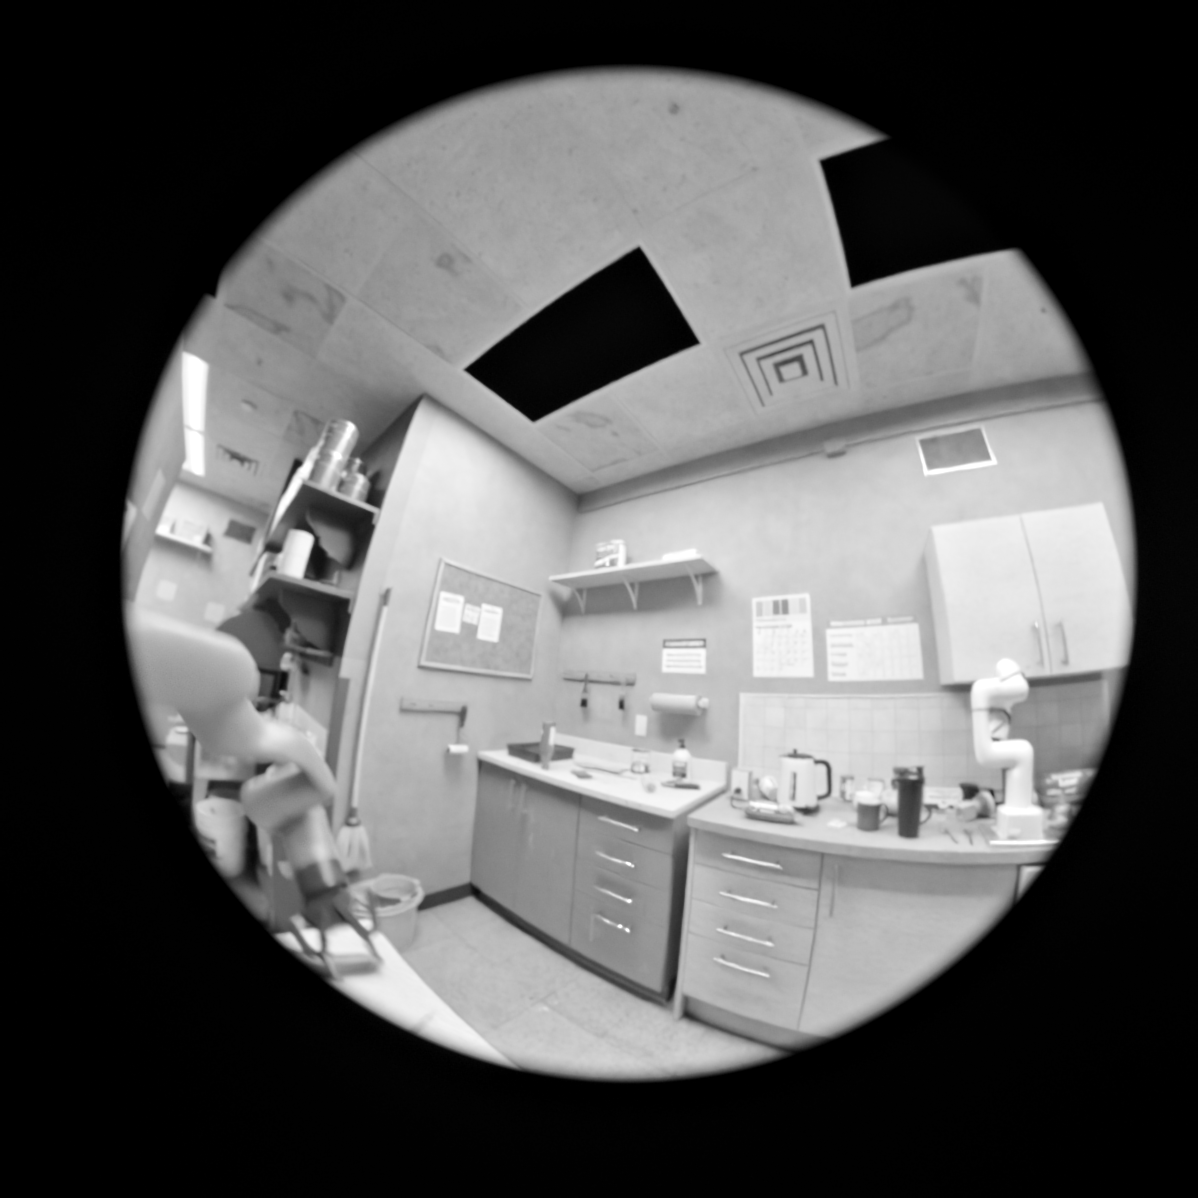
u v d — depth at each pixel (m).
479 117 0.722
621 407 2.043
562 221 1.087
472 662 2.044
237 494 3.254
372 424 2.233
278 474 2.859
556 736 2.418
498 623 2.230
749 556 2.040
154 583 2.580
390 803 1.532
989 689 0.896
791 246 1.098
